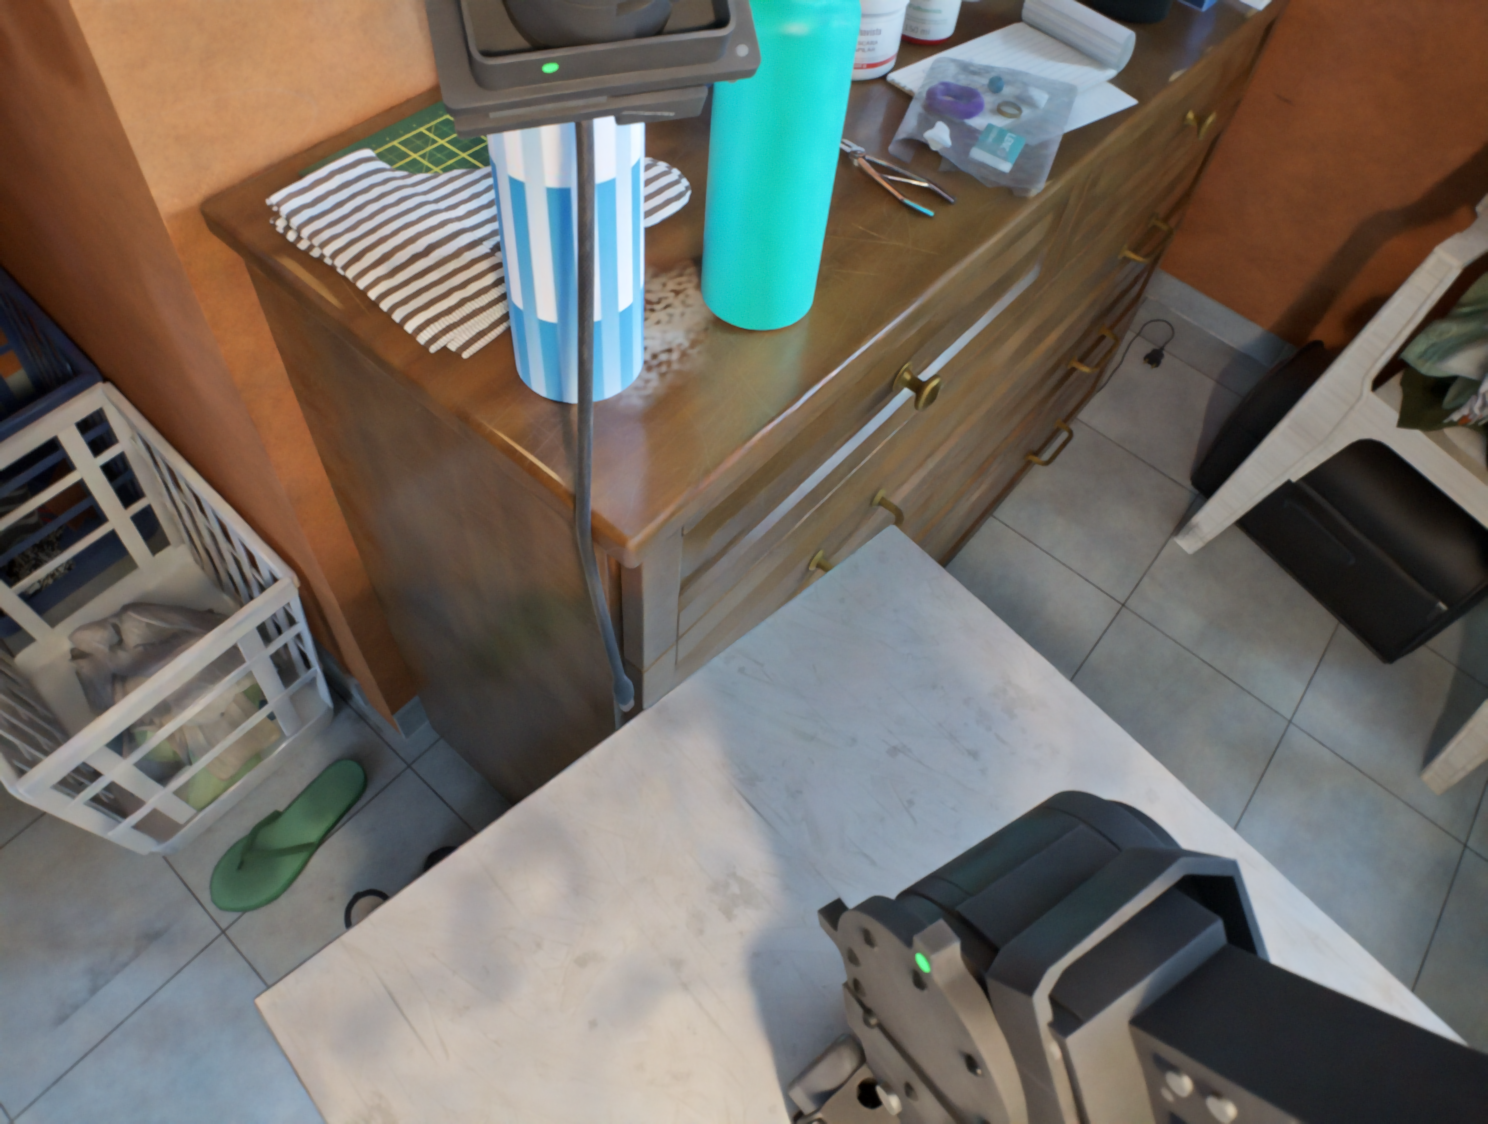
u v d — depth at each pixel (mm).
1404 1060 159
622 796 429
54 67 620
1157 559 1644
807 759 445
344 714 1381
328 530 992
